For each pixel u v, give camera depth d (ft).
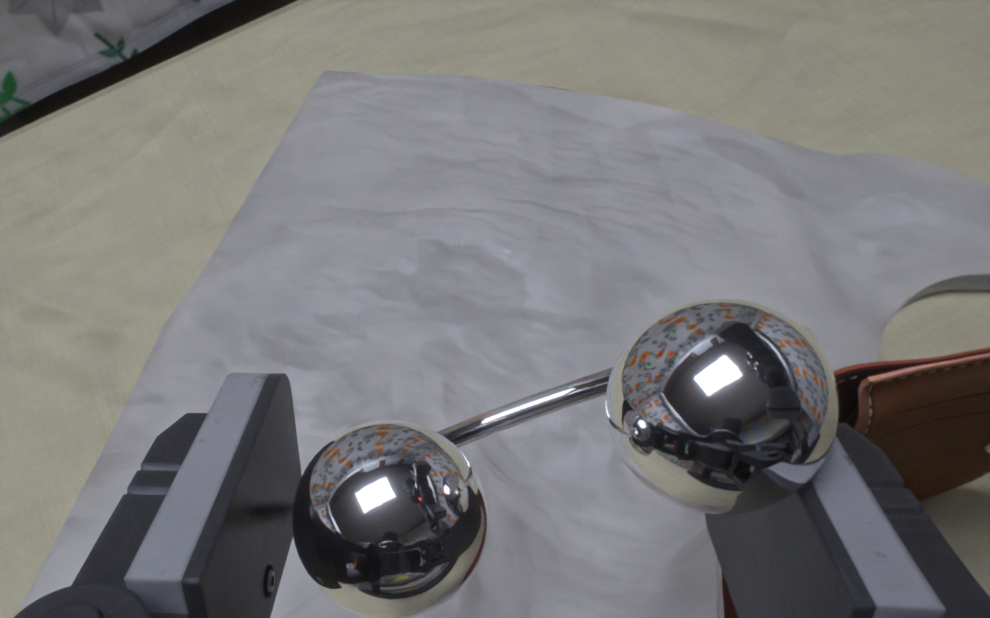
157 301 1.263
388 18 1.493
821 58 1.254
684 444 0.221
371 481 0.241
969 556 0.867
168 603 0.228
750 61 1.278
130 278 1.297
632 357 0.238
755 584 0.274
